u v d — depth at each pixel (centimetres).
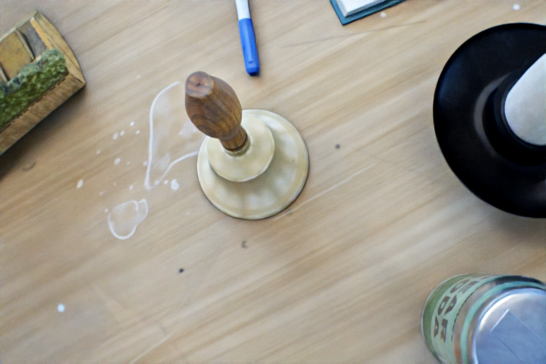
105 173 37.6
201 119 22.4
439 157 35.2
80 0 40.5
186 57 38.5
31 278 36.9
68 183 37.8
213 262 35.7
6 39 37.4
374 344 33.6
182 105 37.9
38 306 36.5
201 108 21.6
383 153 35.7
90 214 37.2
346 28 37.6
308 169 36.1
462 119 32.5
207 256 35.8
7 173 38.6
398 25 37.2
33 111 37.0
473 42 32.3
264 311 34.7
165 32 39.1
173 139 37.5
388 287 34.1
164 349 35.0
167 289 35.7
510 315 22.4
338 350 33.8
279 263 35.2
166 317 35.4
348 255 34.8
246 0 38.0
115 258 36.5
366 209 35.2
